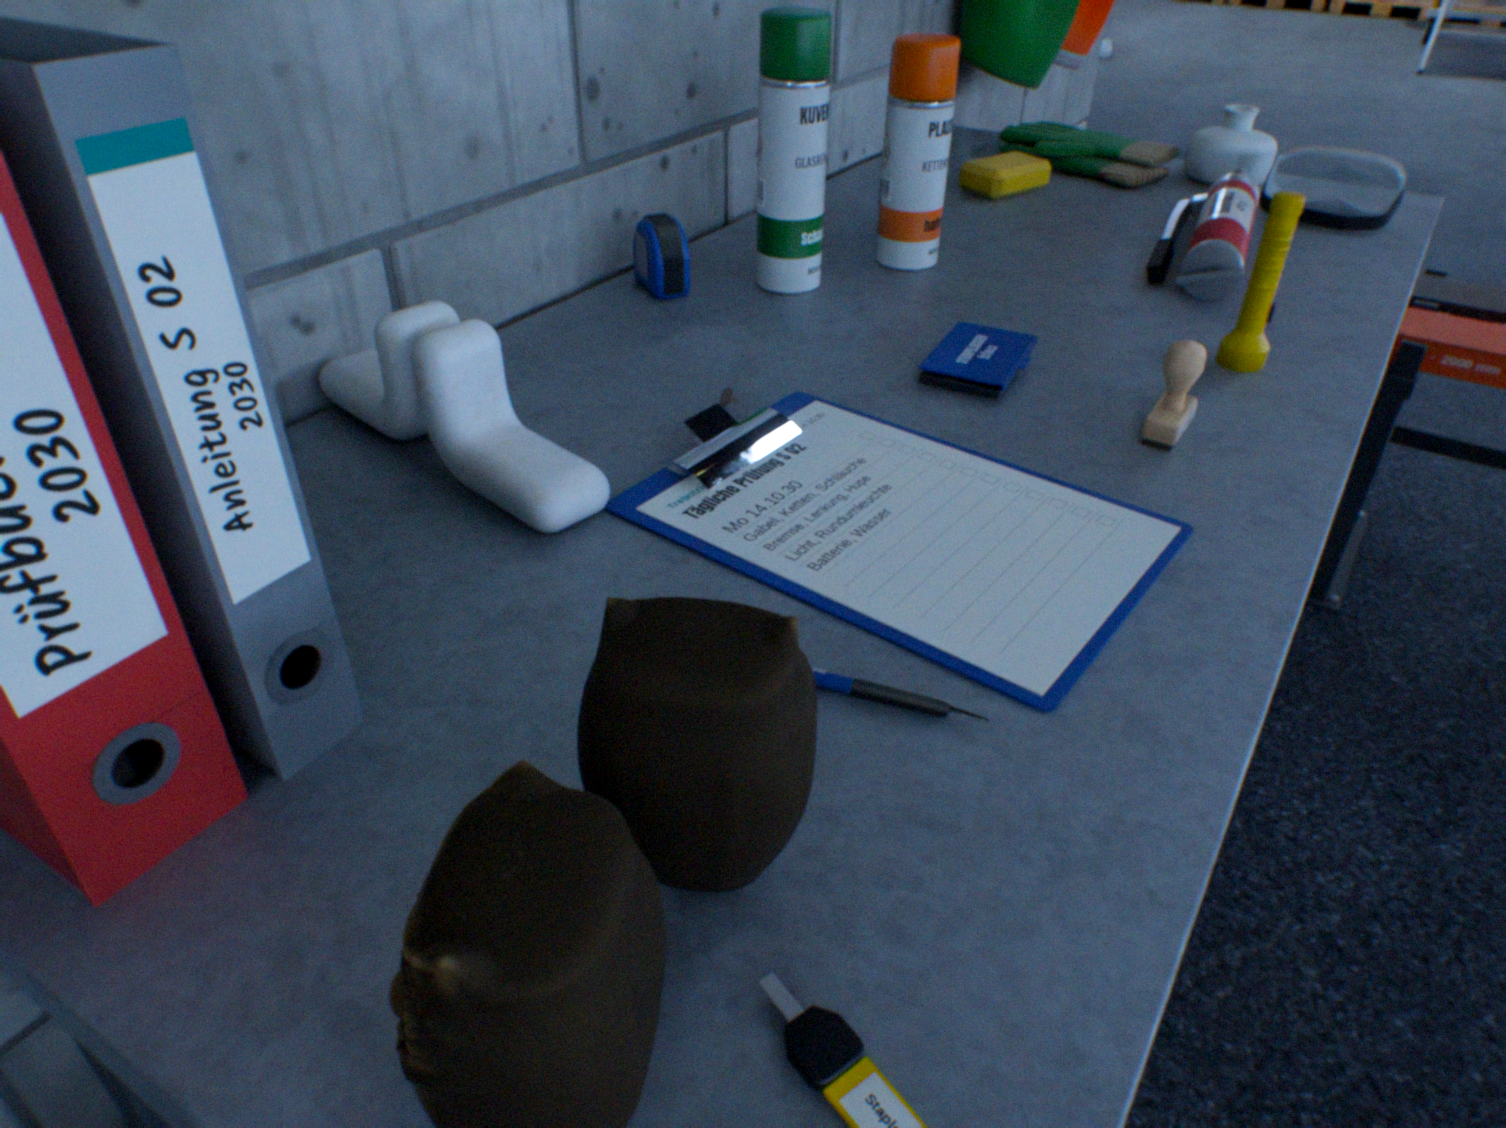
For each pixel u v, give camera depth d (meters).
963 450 0.783
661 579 0.649
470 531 0.690
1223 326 0.996
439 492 0.729
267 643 0.473
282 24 0.723
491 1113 0.303
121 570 0.408
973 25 1.570
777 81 0.936
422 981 0.292
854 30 1.371
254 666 0.471
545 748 0.529
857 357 0.926
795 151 0.965
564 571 0.654
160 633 0.431
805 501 0.718
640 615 0.415
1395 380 1.818
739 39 1.168
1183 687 0.573
